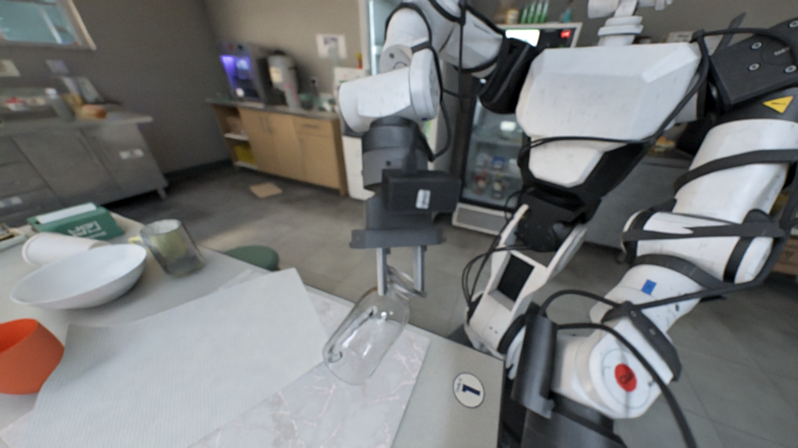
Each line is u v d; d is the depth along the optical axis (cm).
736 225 31.0
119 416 41.3
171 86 280.3
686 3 162.0
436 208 21.9
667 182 163.1
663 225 36.0
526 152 58.6
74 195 201.9
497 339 71.3
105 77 237.0
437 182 21.0
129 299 61.4
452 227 239.3
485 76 58.7
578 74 44.4
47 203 191.0
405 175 21.2
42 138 182.6
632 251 39.5
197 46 293.4
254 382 46.4
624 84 40.3
